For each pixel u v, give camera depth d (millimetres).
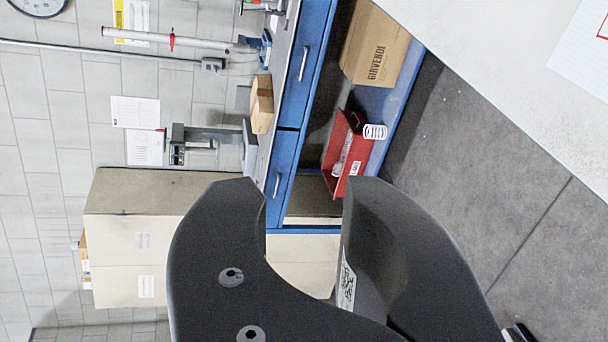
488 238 1750
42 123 2479
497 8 510
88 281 2887
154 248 2634
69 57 2280
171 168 2855
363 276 142
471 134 1882
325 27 1753
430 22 649
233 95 2613
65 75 2335
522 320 1560
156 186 2679
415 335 86
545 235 1479
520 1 475
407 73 2063
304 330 87
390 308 92
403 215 127
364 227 136
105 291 2787
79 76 2354
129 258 2645
